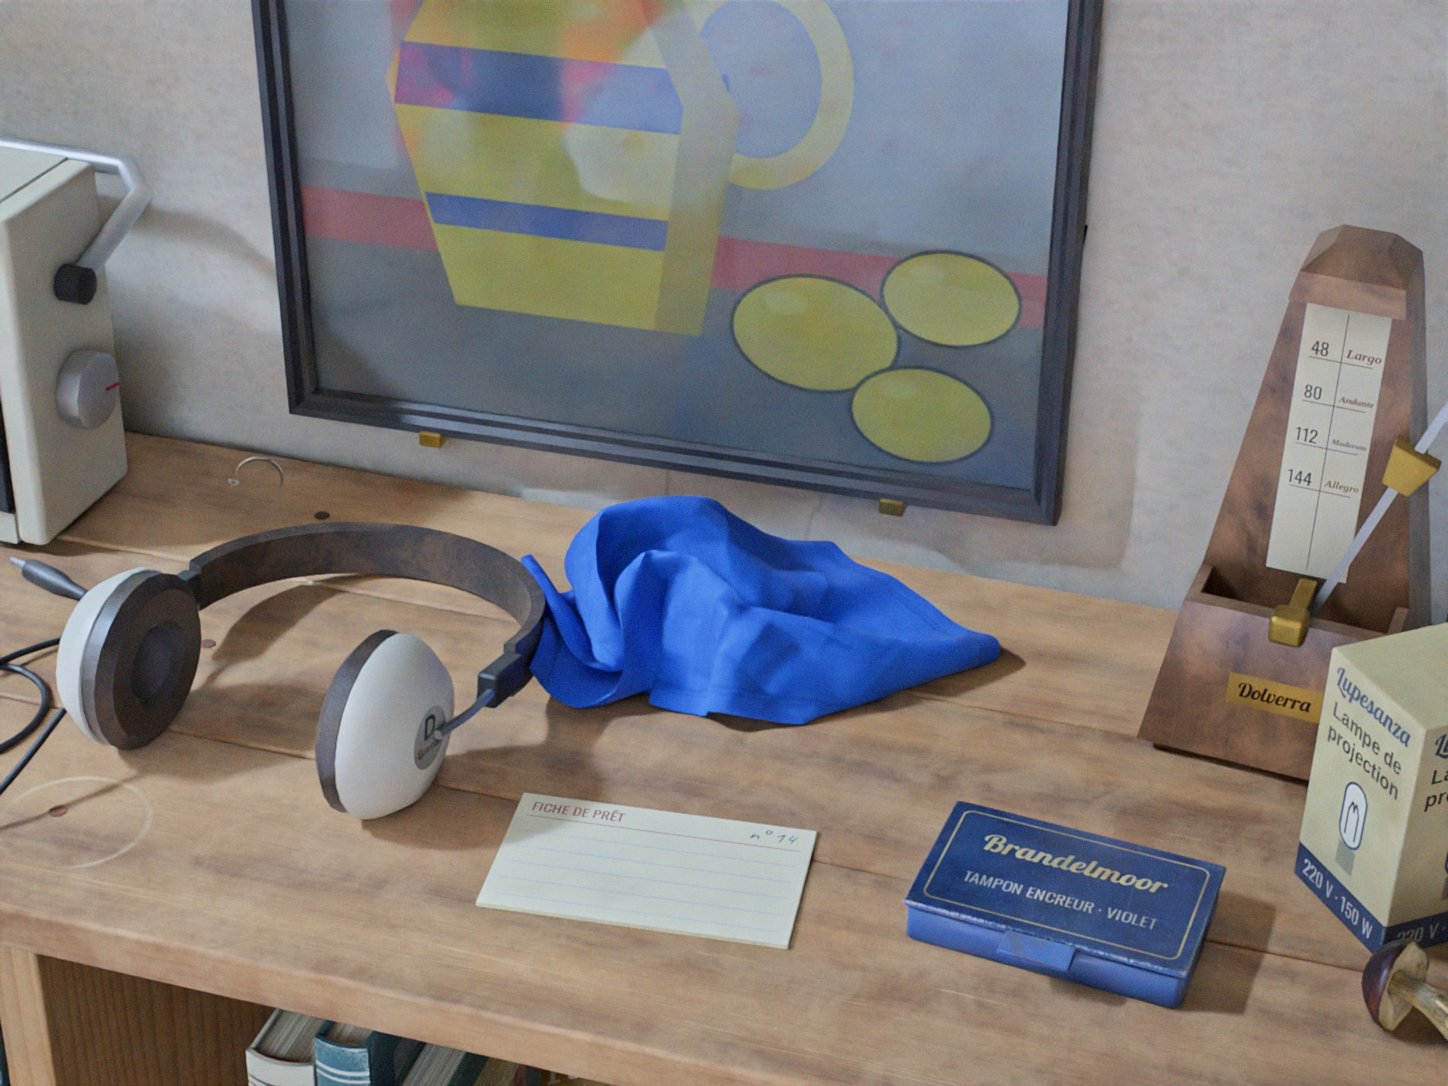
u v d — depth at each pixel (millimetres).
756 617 1099
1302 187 1092
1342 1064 923
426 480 1304
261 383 1305
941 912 964
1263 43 1067
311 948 965
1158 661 1155
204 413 1325
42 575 1180
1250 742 1071
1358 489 1042
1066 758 1087
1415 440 1038
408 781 1015
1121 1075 915
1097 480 1191
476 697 1069
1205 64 1079
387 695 997
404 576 1204
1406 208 1084
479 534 1241
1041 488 1187
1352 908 983
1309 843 1004
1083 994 953
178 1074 1171
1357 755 961
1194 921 961
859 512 1237
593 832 1029
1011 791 1065
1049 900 969
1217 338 1138
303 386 1282
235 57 1215
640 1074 927
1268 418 1043
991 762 1083
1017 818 1015
